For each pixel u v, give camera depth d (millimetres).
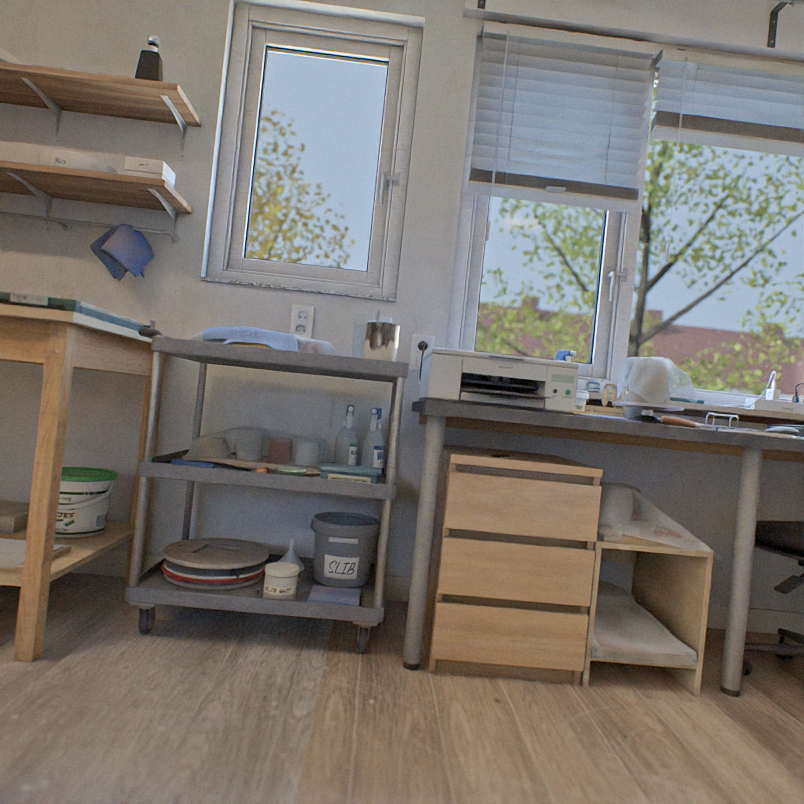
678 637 1684
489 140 2140
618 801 1099
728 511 2179
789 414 2083
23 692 1264
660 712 1466
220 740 1164
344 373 1703
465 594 1541
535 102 2158
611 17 2115
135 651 1508
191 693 1330
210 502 2093
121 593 1904
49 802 949
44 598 1419
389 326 1649
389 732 1252
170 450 2087
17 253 2066
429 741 1233
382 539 1595
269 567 1616
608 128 2148
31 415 2066
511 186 2119
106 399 2078
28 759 1049
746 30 2138
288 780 1064
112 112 2048
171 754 1104
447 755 1190
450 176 2137
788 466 2190
